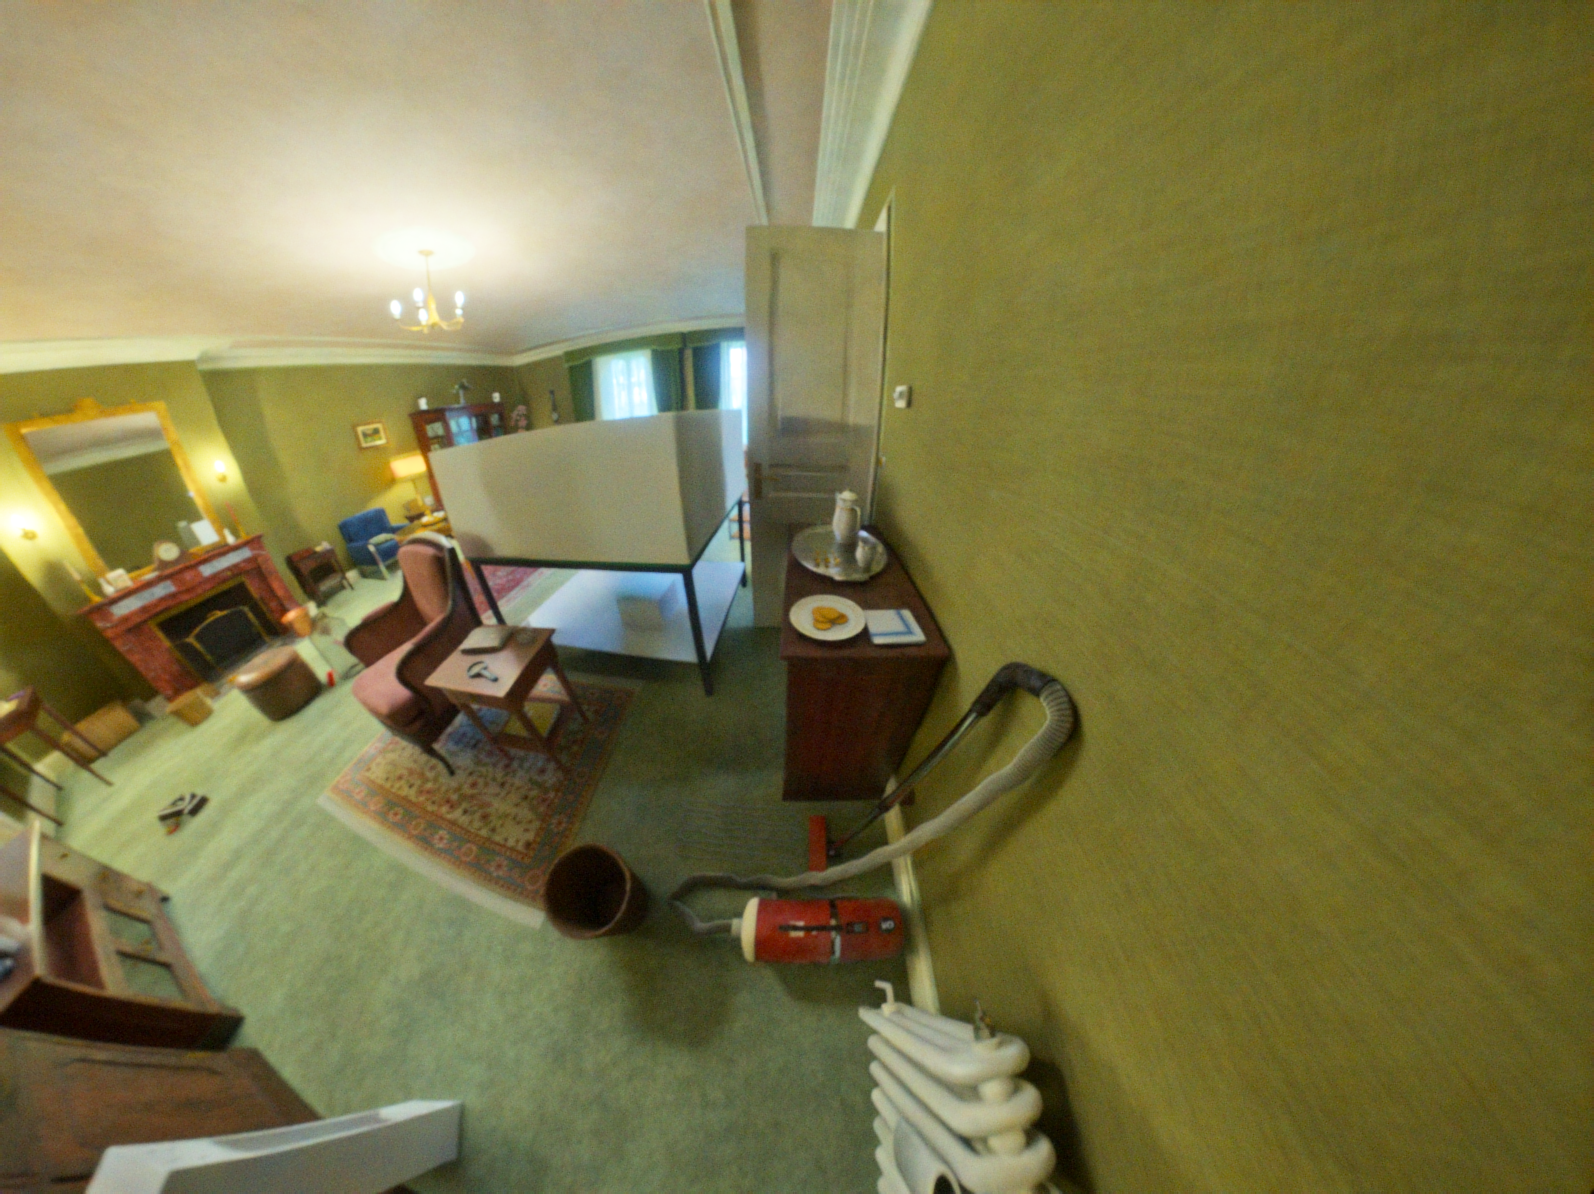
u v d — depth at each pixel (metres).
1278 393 0.105
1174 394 0.200
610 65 0.457
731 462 1.825
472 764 1.071
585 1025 0.410
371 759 0.909
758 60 0.523
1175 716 0.203
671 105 0.696
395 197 0.636
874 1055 0.399
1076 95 0.148
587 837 0.930
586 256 1.939
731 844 0.985
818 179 1.271
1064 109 0.174
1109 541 0.313
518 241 1.444
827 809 1.120
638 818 1.036
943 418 0.799
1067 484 0.385
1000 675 0.483
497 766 1.098
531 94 0.473
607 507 1.138
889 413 1.309
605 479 1.083
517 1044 0.316
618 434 1.002
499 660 0.963
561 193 1.112
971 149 0.388
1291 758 0.093
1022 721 0.462
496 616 1.506
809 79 0.609
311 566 1.798
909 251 0.855
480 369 4.125
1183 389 0.189
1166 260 0.160
